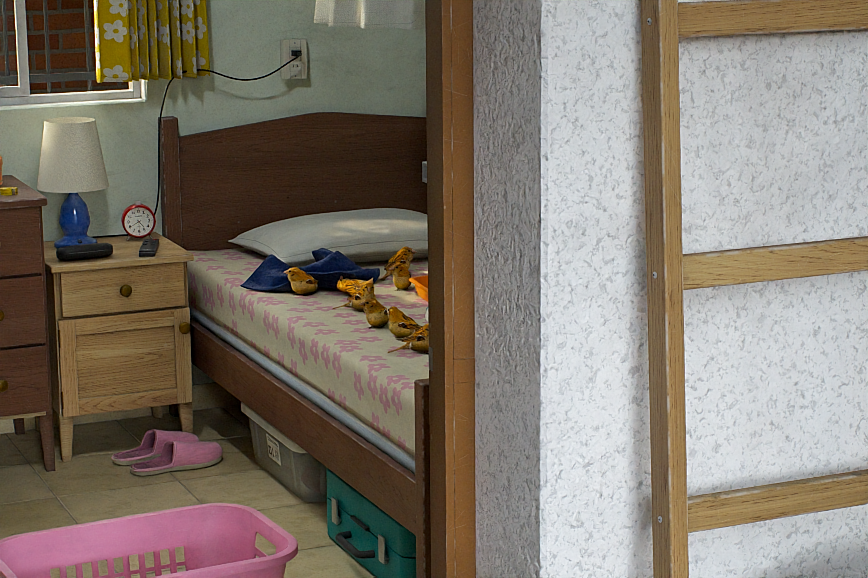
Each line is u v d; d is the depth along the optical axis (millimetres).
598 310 2313
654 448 2300
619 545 2387
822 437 2480
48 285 5398
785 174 2383
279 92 5870
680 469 2279
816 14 2294
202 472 5332
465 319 2458
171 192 5733
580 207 2277
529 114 2268
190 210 5780
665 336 2252
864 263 2363
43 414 5315
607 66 2257
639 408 2362
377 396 4359
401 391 4232
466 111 2405
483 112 2384
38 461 5446
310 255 5427
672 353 2256
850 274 2450
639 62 2273
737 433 2426
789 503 2360
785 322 2424
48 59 5745
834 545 2520
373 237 5518
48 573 4041
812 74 2372
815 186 2404
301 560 4645
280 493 5146
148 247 5448
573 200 2272
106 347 5413
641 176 2302
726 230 2364
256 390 5110
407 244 5548
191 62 5647
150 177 5758
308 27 5868
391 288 5253
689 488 2413
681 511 2286
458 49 2385
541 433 2319
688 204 2336
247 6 5780
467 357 2469
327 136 5910
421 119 6024
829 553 2519
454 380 2468
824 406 2472
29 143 5596
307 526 4886
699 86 2311
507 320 2375
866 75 2404
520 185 2308
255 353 5174
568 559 2361
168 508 5033
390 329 4674
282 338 4936
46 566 4039
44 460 5353
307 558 4658
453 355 2462
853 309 2462
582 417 2332
